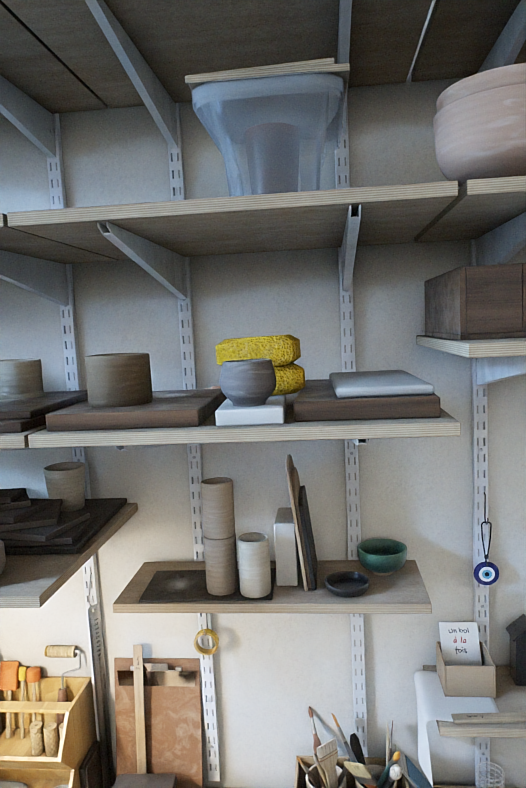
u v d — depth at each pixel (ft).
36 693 4.379
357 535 4.040
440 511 3.965
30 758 3.843
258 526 4.100
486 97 2.323
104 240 3.018
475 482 3.867
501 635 4.024
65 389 4.120
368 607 3.376
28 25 2.740
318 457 4.003
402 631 4.088
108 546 4.226
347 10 2.584
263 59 3.205
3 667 4.350
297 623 4.156
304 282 3.875
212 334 3.974
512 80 2.293
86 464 4.138
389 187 2.347
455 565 3.998
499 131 2.326
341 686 4.179
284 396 2.989
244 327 3.948
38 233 2.719
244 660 4.227
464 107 2.390
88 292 4.023
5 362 3.243
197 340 3.989
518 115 2.292
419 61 3.325
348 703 4.189
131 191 3.915
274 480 4.051
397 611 3.362
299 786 4.125
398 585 3.588
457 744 4.146
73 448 4.110
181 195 3.835
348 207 2.453
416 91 3.672
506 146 2.339
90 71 3.251
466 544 3.974
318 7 2.704
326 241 3.457
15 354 4.126
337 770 4.076
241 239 3.213
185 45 3.005
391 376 3.034
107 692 4.362
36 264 3.566
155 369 4.041
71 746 3.975
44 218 2.496
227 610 3.461
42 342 4.096
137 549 4.207
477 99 2.345
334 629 4.134
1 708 4.022
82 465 3.951
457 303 2.742
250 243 3.387
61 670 4.377
